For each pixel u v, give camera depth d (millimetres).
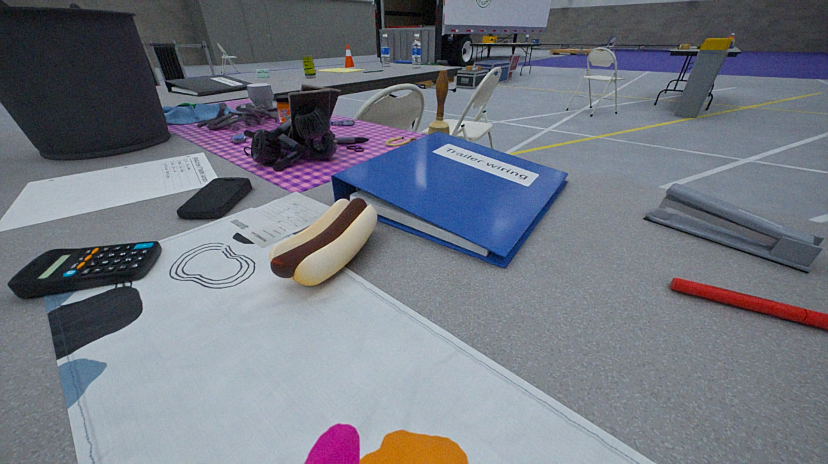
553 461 190
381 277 337
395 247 385
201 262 361
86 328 281
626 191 514
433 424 209
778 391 227
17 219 452
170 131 868
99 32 614
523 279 332
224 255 373
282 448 197
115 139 686
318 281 301
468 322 283
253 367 246
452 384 233
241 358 253
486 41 8997
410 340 266
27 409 221
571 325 279
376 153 689
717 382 233
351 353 256
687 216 443
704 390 228
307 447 198
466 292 316
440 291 318
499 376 238
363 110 1130
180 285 328
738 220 368
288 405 220
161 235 413
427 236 400
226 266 355
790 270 341
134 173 601
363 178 453
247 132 665
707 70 3854
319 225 354
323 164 633
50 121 624
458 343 263
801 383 232
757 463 189
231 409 218
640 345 261
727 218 375
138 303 306
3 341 270
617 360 249
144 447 199
